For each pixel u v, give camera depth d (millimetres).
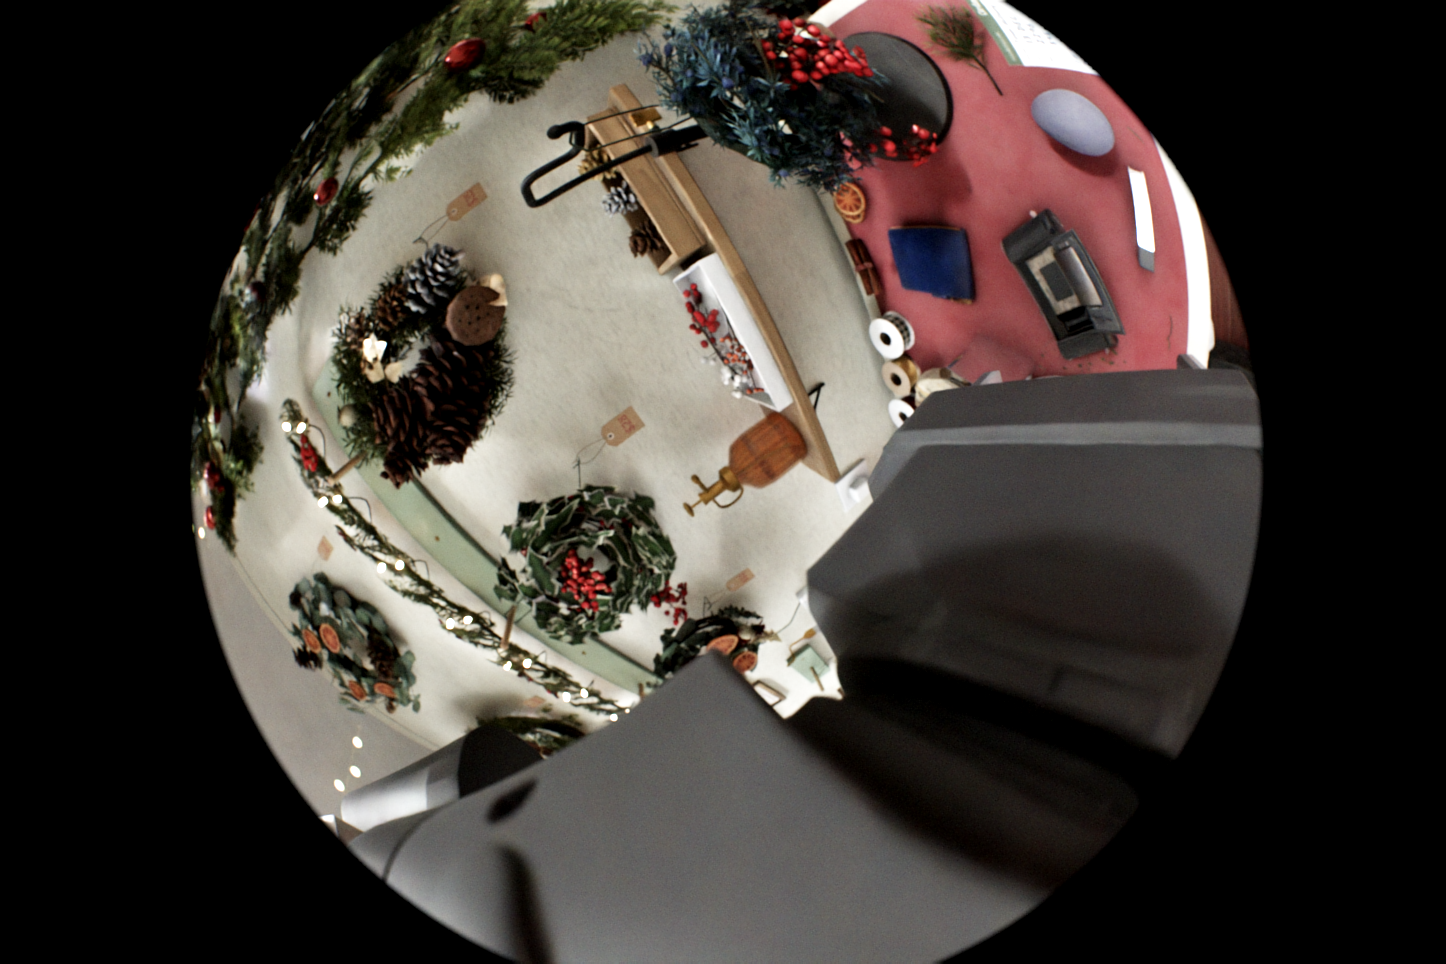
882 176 273
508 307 323
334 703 246
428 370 229
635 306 386
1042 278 176
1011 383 54
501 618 460
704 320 374
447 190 215
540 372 370
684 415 465
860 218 352
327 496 220
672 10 123
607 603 437
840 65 100
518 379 361
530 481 412
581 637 422
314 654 196
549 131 96
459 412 262
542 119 222
